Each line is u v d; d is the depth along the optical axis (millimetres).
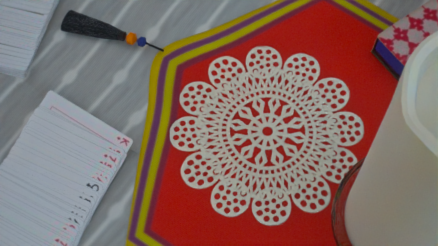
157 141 572
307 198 550
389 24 612
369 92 586
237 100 584
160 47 609
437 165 294
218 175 558
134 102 588
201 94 587
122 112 585
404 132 310
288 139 571
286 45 605
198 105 583
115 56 606
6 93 595
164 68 599
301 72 593
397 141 324
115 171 553
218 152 567
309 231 539
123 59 605
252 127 574
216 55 603
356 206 439
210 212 547
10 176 554
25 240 533
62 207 543
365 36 608
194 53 604
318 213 545
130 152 570
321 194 551
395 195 357
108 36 602
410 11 619
